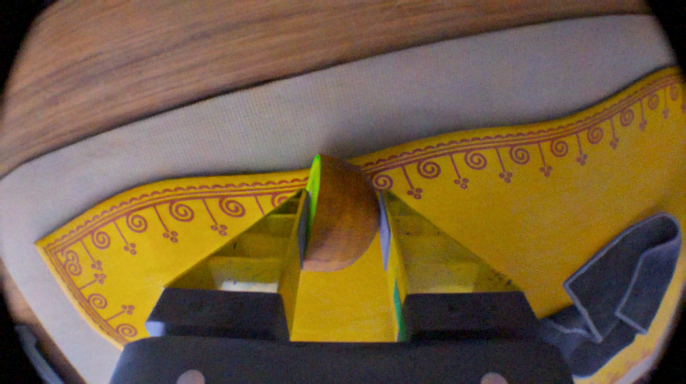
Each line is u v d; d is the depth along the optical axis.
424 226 0.122
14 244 0.164
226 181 0.163
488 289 0.099
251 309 0.082
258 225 0.119
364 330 0.217
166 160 0.161
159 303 0.083
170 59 0.150
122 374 0.060
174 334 0.080
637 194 0.210
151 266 0.177
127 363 0.063
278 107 0.159
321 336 0.214
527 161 0.185
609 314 0.231
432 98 0.168
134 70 0.149
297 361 0.064
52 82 0.143
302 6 0.150
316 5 0.150
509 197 0.193
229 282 0.105
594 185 0.200
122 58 0.146
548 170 0.190
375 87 0.161
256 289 0.106
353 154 0.173
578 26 0.162
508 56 0.164
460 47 0.159
